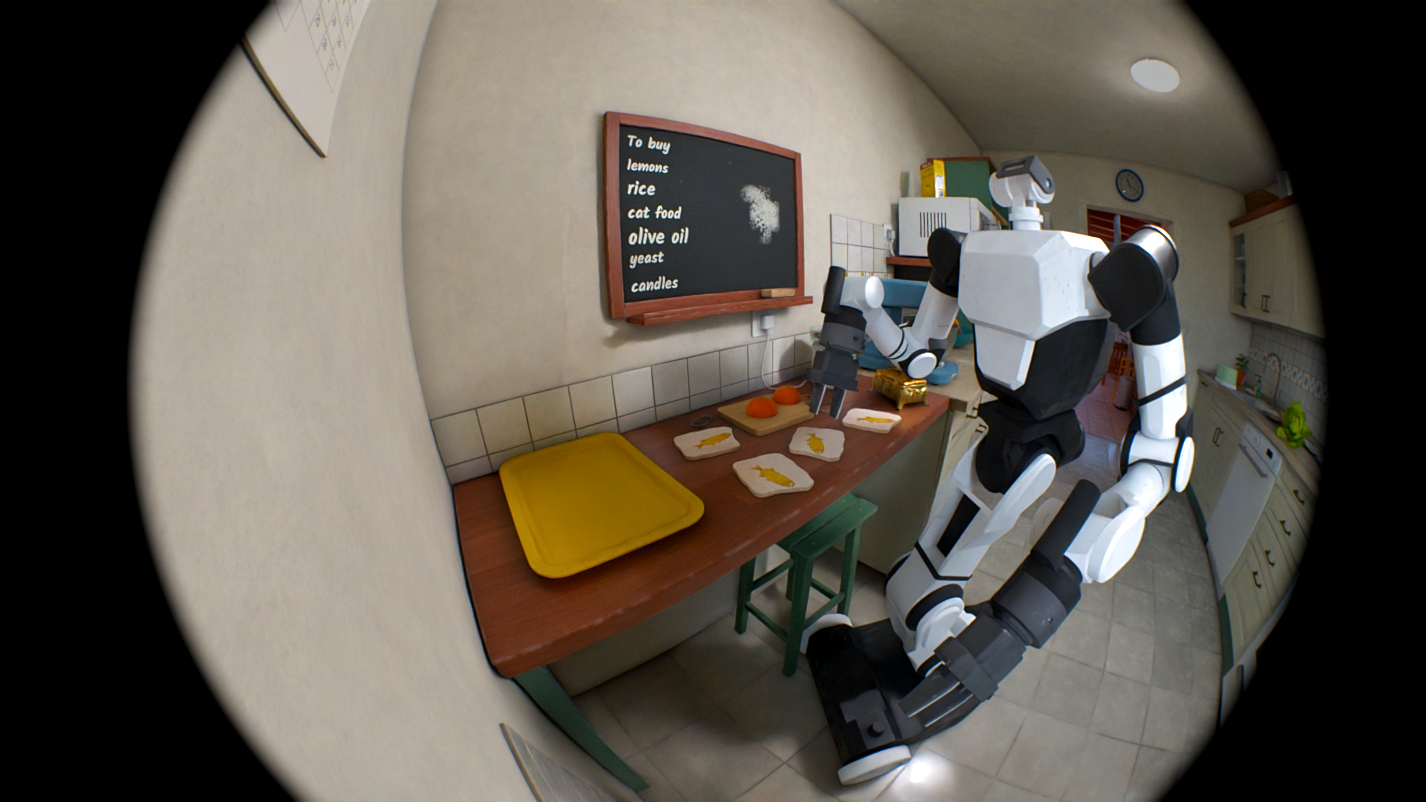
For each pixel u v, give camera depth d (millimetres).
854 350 717
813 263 1158
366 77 126
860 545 1378
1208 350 1141
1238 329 816
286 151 56
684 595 432
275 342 75
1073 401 458
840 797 544
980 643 239
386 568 149
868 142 1238
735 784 624
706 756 721
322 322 132
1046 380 433
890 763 524
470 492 580
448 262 522
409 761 51
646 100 671
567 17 476
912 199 1325
